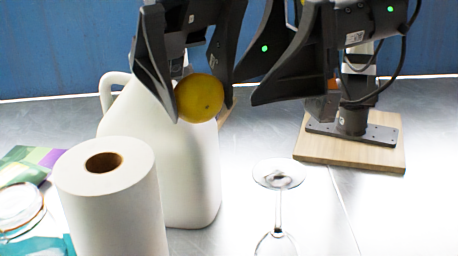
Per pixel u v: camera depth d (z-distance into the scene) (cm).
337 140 83.7
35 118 103.0
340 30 41.3
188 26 41.0
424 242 59.2
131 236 42.4
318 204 68.9
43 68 108.7
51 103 110.6
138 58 41.1
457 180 71.7
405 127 89.6
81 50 106.6
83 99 111.6
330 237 62.0
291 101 103.7
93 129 96.1
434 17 104.5
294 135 89.1
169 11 40.4
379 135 82.6
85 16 102.0
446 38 107.5
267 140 87.9
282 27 45.8
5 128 99.0
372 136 82.6
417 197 68.6
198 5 38.6
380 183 72.8
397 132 83.3
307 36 37.7
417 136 86.0
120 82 59.5
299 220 65.8
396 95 104.0
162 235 47.7
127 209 40.7
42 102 111.6
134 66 42.3
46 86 111.5
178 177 59.6
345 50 74.1
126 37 105.4
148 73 40.7
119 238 41.8
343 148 80.9
